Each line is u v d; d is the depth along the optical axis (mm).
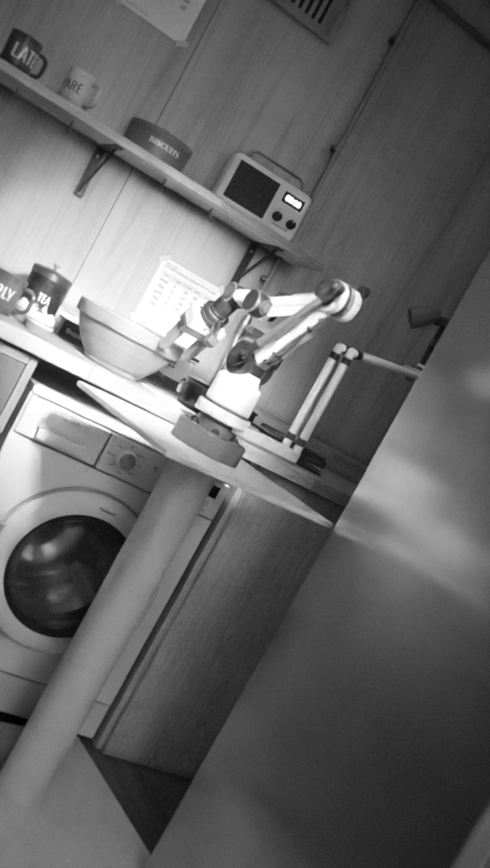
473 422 1680
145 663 2473
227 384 1953
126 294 2694
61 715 2008
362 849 1481
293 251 2604
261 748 1801
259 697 1874
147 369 2303
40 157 2507
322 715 1693
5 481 2213
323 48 2703
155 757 2545
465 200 3008
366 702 1612
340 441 3088
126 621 1998
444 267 3048
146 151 2385
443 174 2954
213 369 2855
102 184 2585
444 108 2892
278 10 2627
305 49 2685
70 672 2005
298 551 2527
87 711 2038
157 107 2581
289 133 2737
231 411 1956
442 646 1518
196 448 1933
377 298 2991
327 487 2469
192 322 2140
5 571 2238
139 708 2484
